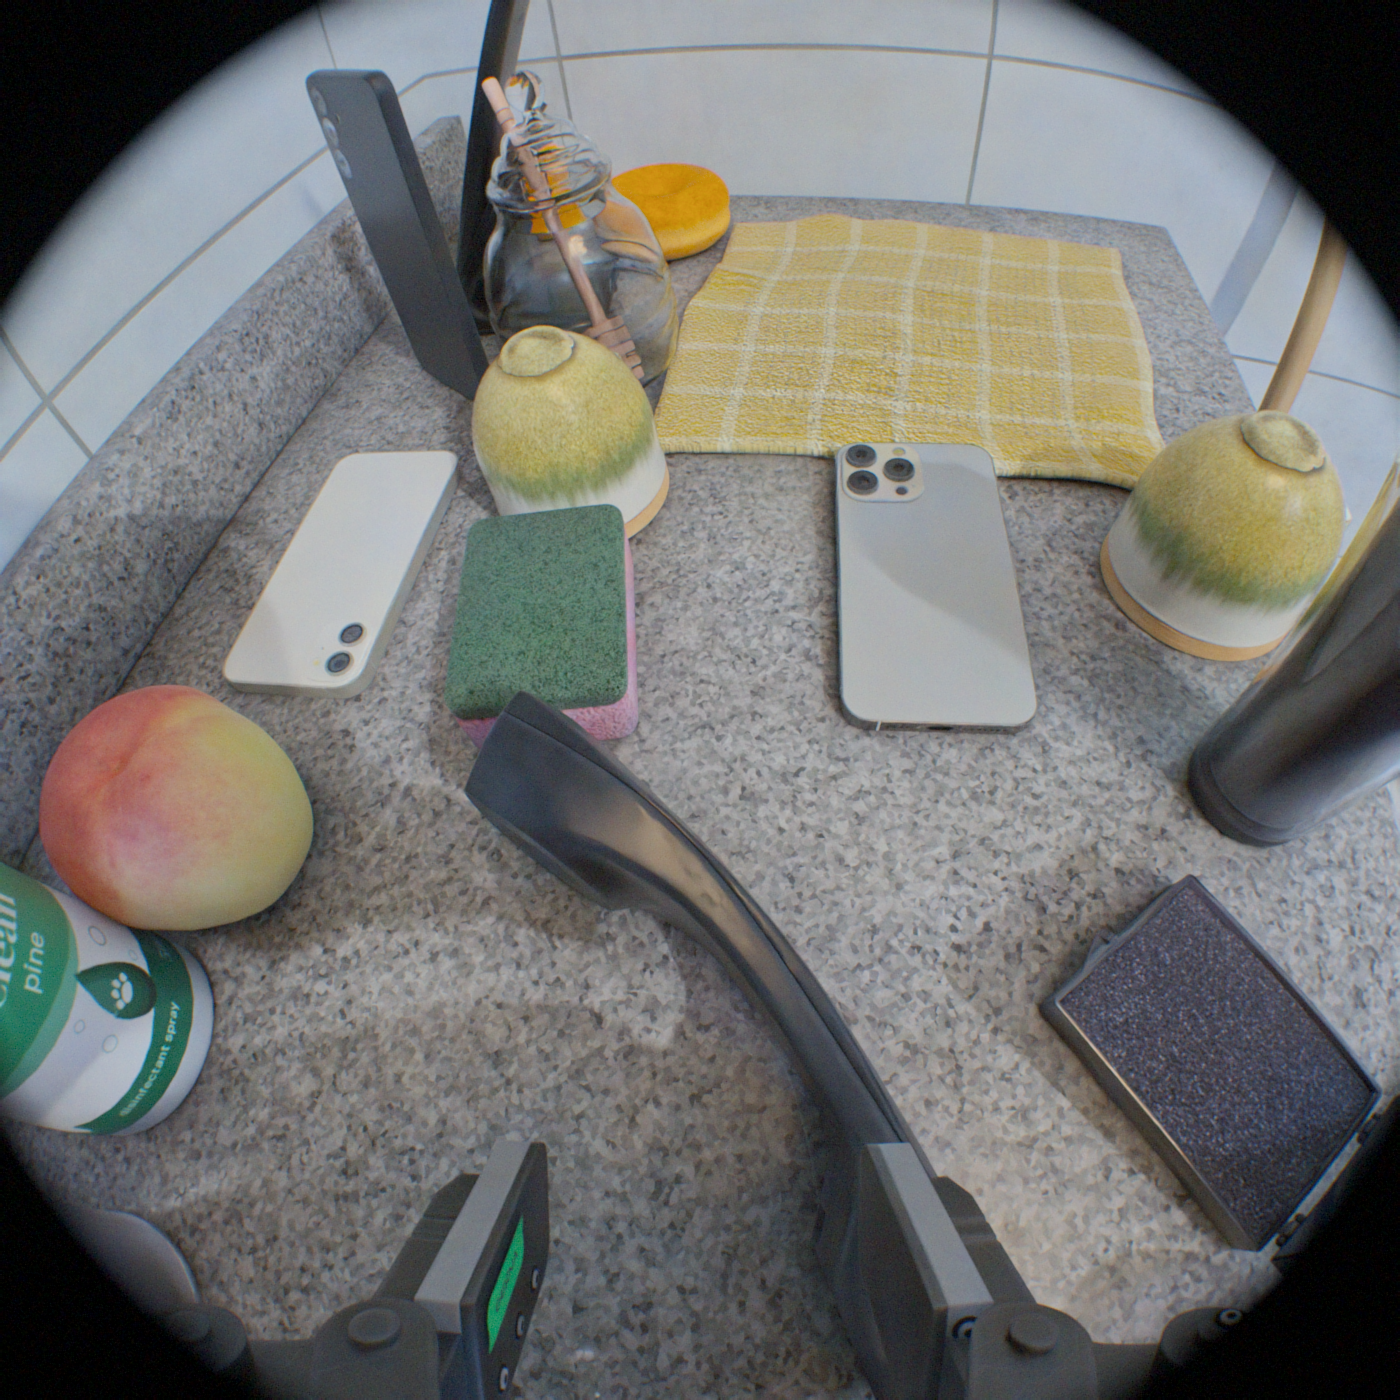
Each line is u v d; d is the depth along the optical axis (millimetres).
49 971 156
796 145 469
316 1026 217
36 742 259
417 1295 67
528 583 265
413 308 354
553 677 241
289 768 225
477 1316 68
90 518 271
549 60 442
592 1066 206
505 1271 78
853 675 260
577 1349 168
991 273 411
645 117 469
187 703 213
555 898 234
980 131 434
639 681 277
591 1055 208
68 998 160
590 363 270
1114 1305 161
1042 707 256
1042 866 226
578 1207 187
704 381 366
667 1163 191
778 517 317
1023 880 224
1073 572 287
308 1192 191
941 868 228
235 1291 176
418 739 271
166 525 311
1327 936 203
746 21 403
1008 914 219
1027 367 357
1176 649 264
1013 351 365
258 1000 223
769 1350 165
